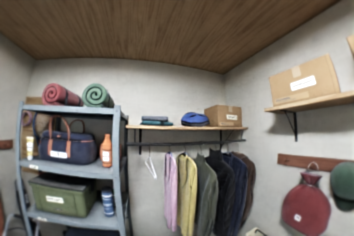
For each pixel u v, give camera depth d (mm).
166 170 899
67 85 929
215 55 1052
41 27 486
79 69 979
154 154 1098
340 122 318
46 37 592
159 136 1133
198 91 1309
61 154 558
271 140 783
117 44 885
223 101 1391
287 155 618
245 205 768
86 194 574
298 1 331
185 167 799
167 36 831
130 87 1111
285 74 484
